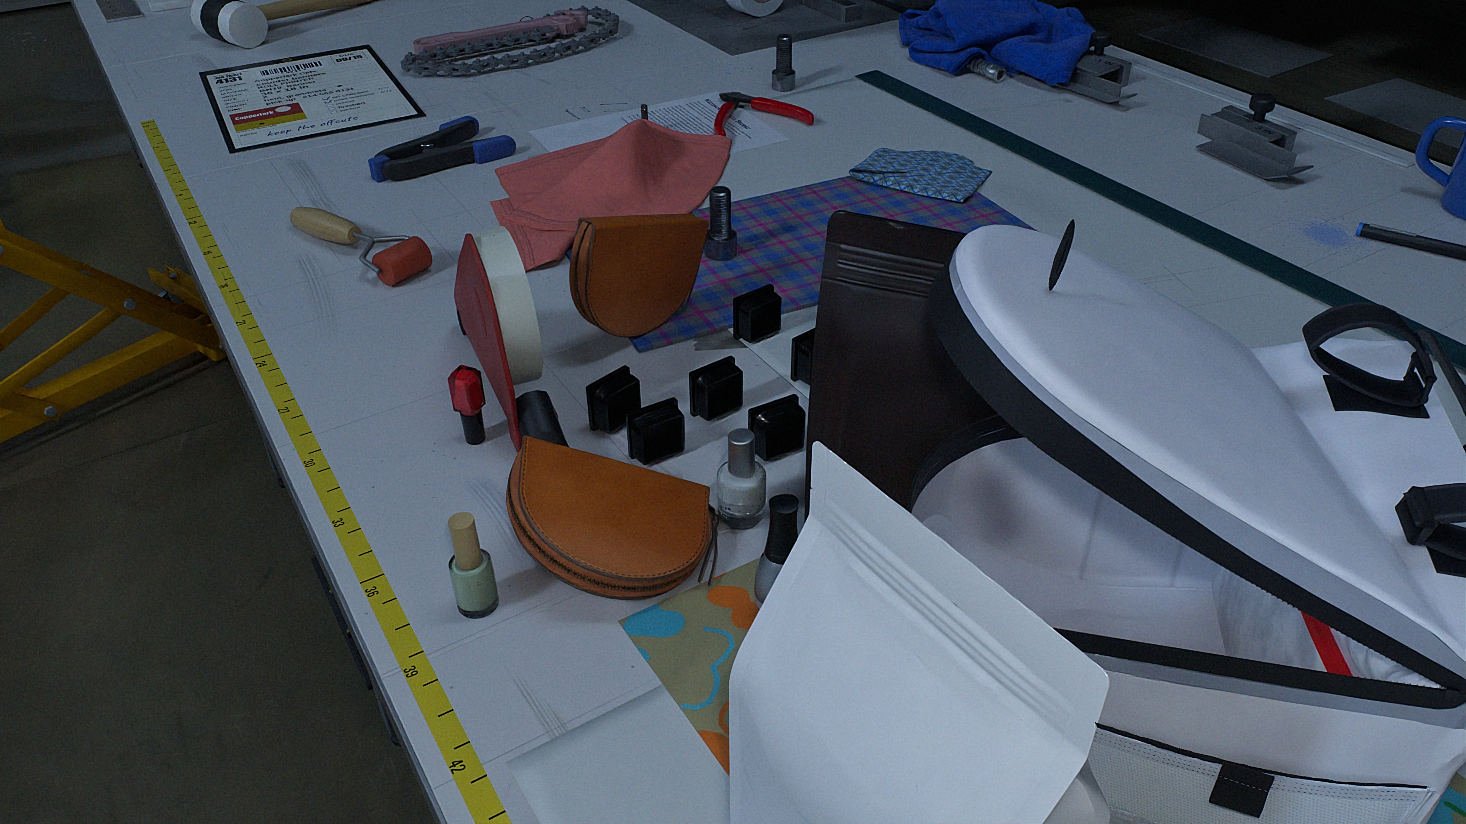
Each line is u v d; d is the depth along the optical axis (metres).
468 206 1.138
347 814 1.539
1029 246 0.509
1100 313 0.494
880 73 1.425
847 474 0.401
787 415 0.777
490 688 0.633
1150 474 0.430
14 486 2.126
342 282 1.015
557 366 0.898
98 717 1.679
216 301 0.991
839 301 0.643
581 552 0.654
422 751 0.599
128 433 2.257
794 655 0.430
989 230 0.499
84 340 2.167
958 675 0.377
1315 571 0.422
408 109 1.353
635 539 0.676
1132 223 1.085
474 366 0.900
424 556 0.722
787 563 0.440
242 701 1.700
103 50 1.562
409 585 0.701
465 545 0.646
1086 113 1.317
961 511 0.649
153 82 1.452
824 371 0.662
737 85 1.409
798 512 0.751
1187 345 0.519
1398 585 0.422
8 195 3.188
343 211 1.134
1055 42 1.461
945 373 0.632
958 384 0.632
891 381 0.644
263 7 1.593
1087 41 1.393
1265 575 0.430
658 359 0.904
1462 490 0.435
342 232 1.042
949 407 0.639
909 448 0.661
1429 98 2.909
